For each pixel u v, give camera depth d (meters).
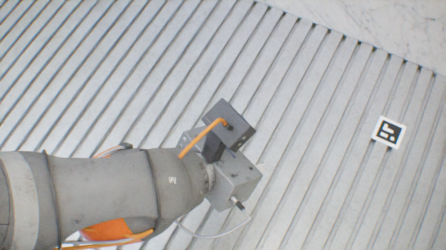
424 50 1.299
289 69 1.349
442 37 1.241
